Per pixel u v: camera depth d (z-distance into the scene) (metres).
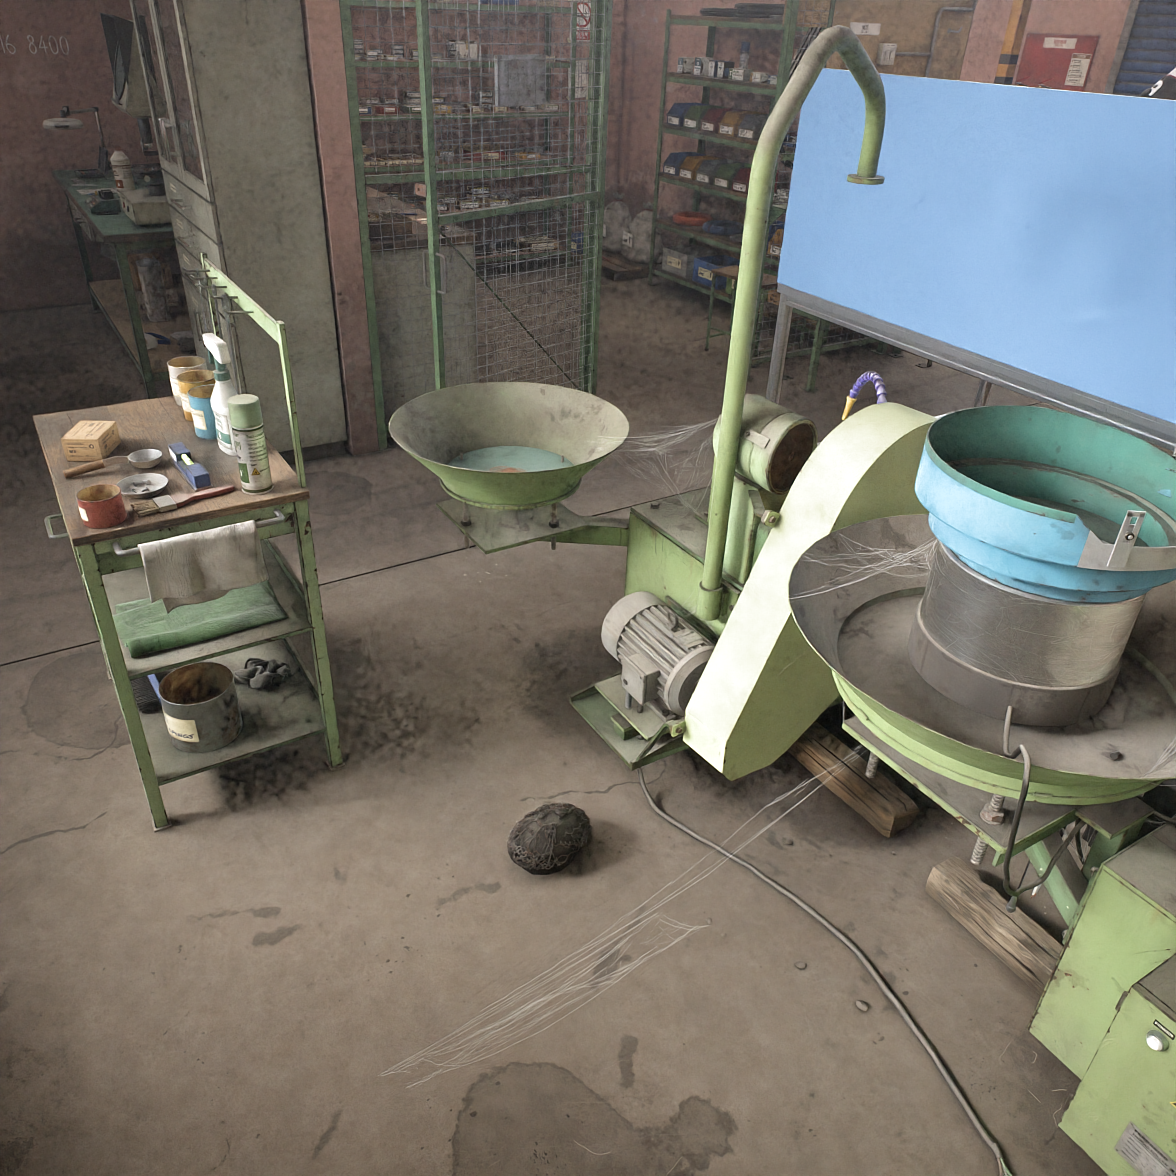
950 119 2.632
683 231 6.410
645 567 2.612
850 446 1.899
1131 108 2.217
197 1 3.123
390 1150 1.653
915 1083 1.787
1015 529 1.284
